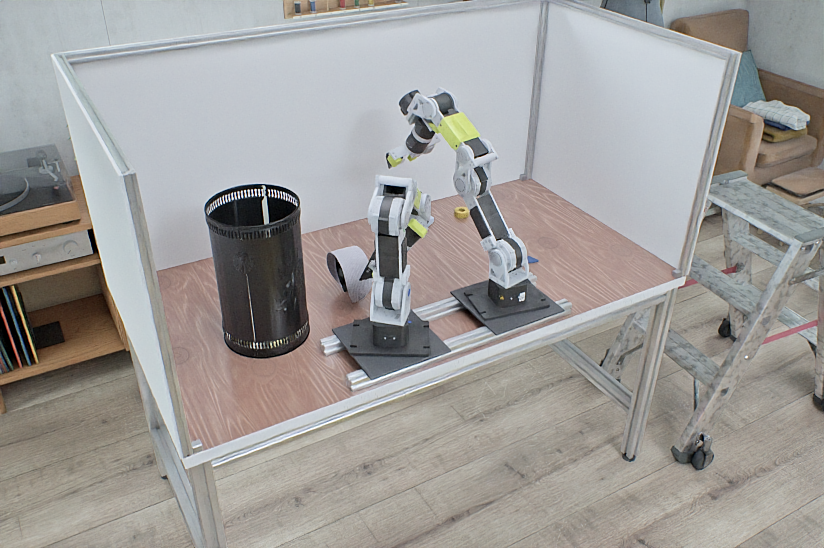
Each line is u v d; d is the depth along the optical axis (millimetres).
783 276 2155
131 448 2466
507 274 1804
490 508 2275
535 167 2545
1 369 2503
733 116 3494
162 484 2339
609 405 2665
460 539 2179
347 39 2020
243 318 1694
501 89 2359
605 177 2255
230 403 1618
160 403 1542
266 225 1572
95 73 1745
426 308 1874
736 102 3781
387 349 1708
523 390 2727
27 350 2617
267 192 1746
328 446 2483
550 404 2666
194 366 1721
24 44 2427
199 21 2666
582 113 2271
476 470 2402
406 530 2204
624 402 2369
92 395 2679
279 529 2202
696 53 1854
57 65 1613
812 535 2205
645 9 3217
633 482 2368
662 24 3320
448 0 3126
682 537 2194
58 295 2838
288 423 1581
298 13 2780
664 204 2076
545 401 2678
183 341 1798
